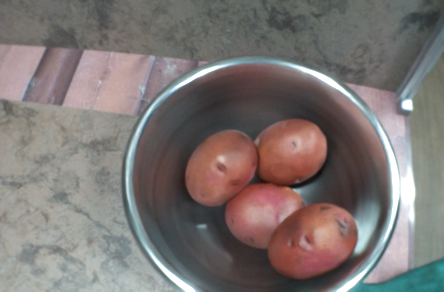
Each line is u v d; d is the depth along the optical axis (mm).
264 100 472
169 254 379
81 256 461
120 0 494
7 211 485
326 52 521
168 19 515
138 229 349
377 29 462
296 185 487
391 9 428
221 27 514
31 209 486
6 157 519
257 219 417
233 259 441
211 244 449
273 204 418
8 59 596
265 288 395
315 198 470
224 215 481
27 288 442
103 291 444
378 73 536
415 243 1212
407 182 502
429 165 1334
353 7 440
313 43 510
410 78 505
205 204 437
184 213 454
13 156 519
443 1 395
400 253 461
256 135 495
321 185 469
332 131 453
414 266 1179
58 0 504
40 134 534
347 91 412
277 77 444
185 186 467
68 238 471
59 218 482
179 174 463
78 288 444
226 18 498
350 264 359
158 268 335
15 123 542
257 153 442
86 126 539
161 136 431
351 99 409
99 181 504
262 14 481
